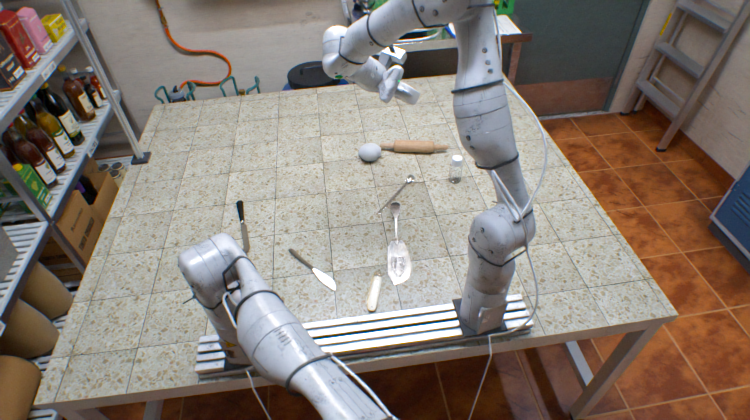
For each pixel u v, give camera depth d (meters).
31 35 1.679
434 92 1.839
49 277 1.686
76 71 2.110
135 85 2.398
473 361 1.748
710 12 2.270
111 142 2.622
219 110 1.799
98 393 0.961
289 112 1.766
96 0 2.072
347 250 1.237
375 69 1.013
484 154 0.743
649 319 1.046
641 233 2.197
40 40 1.710
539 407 1.609
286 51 2.388
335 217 1.332
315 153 1.564
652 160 2.607
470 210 1.333
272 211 1.360
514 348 1.074
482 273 0.854
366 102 1.800
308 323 1.028
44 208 1.629
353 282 1.157
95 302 1.138
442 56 2.536
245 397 1.675
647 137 2.774
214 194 1.427
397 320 1.025
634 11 2.519
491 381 1.687
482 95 0.702
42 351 1.631
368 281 1.158
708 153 2.508
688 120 2.623
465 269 1.175
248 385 1.026
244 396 1.678
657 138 2.764
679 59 2.438
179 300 1.134
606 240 1.229
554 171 1.450
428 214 1.327
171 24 2.203
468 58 0.719
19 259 1.471
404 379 1.706
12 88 1.526
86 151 1.922
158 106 1.843
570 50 2.645
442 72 2.608
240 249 0.763
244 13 2.218
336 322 1.027
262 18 2.248
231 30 2.268
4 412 1.352
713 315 1.849
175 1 2.130
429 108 1.751
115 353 1.031
